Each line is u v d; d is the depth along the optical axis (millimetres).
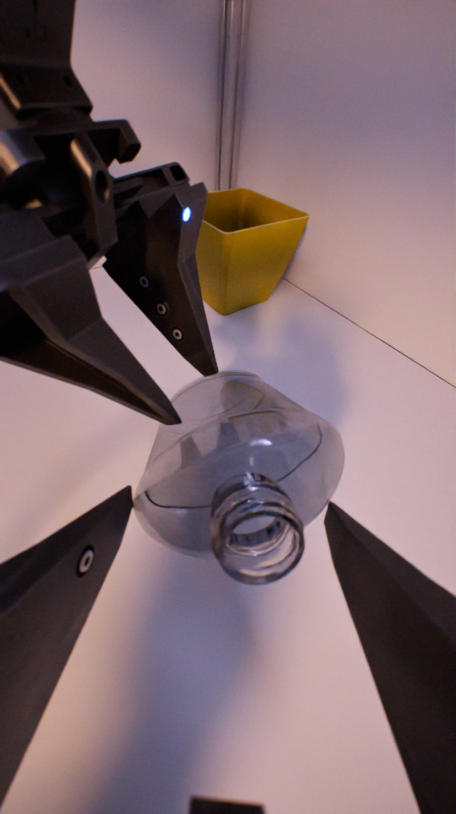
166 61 519
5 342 110
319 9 423
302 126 511
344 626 263
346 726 223
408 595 67
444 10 327
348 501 340
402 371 494
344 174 485
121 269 147
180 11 488
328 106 464
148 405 131
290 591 279
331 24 418
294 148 540
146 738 215
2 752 60
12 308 86
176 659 244
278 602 273
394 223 453
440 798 58
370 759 213
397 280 482
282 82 509
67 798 196
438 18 333
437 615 61
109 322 548
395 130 406
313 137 503
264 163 608
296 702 231
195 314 139
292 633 259
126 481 344
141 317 563
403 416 429
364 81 413
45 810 193
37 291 72
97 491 335
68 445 372
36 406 411
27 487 334
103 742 213
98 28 452
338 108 453
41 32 74
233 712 225
